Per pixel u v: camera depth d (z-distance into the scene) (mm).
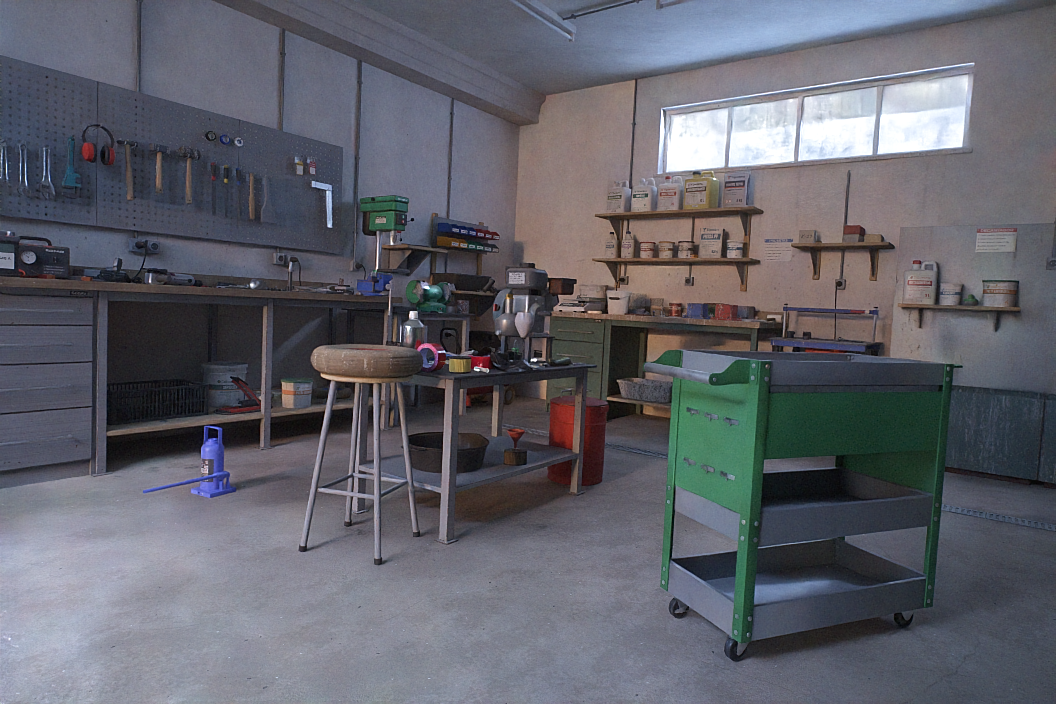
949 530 2904
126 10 3663
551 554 2396
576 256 6167
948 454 4015
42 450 2929
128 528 2450
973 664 1760
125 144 3617
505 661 1663
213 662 1595
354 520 2658
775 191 5099
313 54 4621
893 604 1872
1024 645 1880
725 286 5343
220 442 2910
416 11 4628
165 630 1733
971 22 4344
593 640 1789
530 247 6476
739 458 1684
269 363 3789
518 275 3062
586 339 5352
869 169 4714
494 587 2094
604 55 5263
